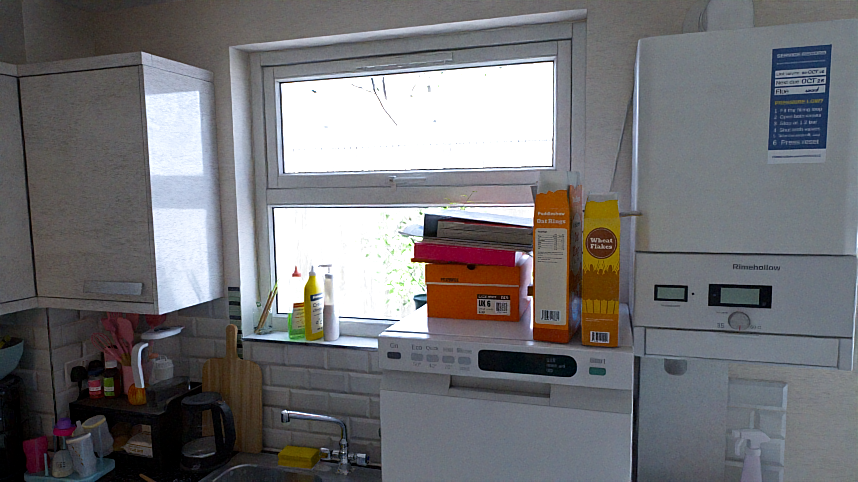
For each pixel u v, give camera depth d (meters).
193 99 1.897
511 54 1.798
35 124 1.841
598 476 1.181
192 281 1.906
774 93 1.194
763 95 1.200
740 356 1.265
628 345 1.181
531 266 1.633
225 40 1.964
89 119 1.773
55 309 1.993
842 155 1.169
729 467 1.605
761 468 1.581
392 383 1.312
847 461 1.522
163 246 1.780
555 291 1.198
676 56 1.243
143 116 1.710
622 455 1.162
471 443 1.258
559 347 1.182
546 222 1.191
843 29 1.147
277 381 2.031
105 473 1.900
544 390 1.230
